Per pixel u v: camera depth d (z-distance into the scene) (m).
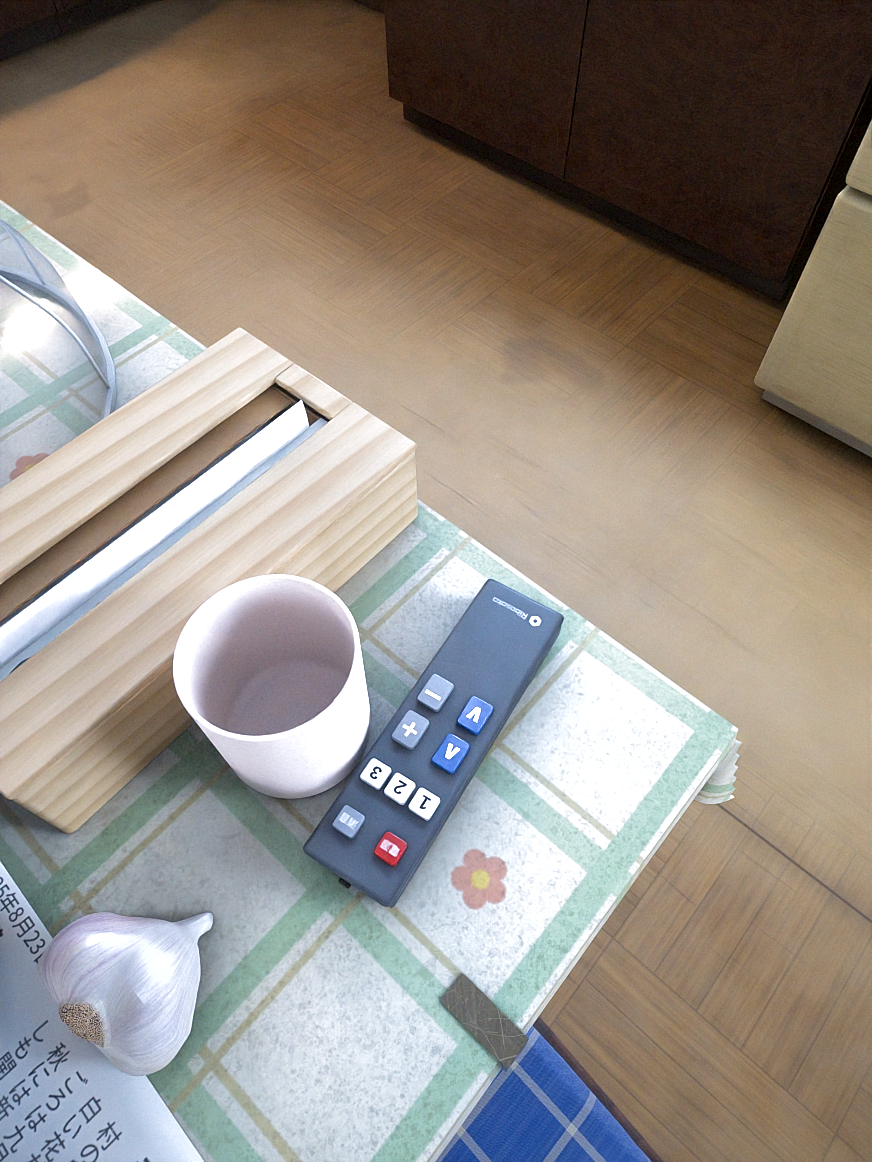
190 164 1.996
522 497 1.425
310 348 1.634
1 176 1.967
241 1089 0.327
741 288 1.738
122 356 0.561
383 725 0.413
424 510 0.488
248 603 0.367
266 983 0.348
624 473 1.455
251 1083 0.328
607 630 1.279
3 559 0.389
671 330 1.665
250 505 0.407
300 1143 0.317
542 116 1.757
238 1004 0.344
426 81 1.915
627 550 1.363
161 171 1.979
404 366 1.606
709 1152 0.912
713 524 1.393
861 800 1.131
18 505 0.407
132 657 0.360
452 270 1.771
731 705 1.209
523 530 1.386
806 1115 0.931
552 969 0.351
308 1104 0.324
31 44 2.315
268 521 0.401
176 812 0.388
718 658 1.252
